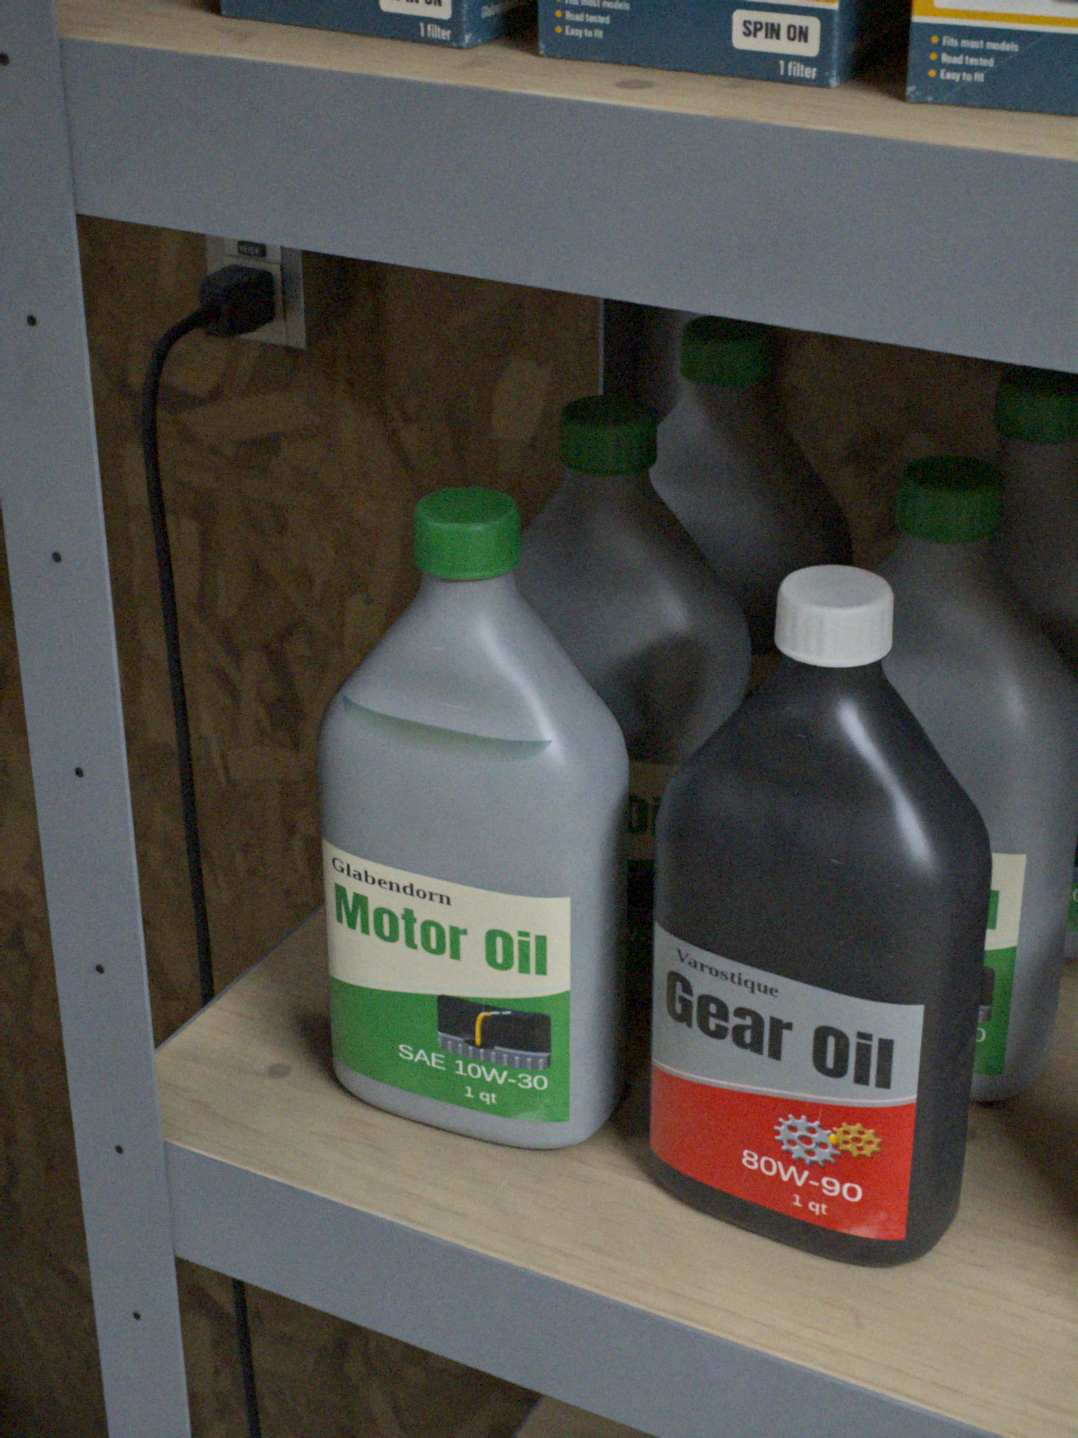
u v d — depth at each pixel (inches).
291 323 48.38
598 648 33.84
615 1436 51.30
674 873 29.99
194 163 26.36
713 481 36.76
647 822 34.76
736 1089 30.69
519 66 25.05
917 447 45.02
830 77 24.02
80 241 52.46
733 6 24.19
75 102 26.78
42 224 27.62
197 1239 34.03
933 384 44.34
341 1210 32.33
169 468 53.94
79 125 26.89
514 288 47.74
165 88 26.13
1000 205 22.24
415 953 32.32
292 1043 35.54
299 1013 36.21
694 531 36.99
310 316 48.36
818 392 45.52
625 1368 30.99
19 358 28.64
